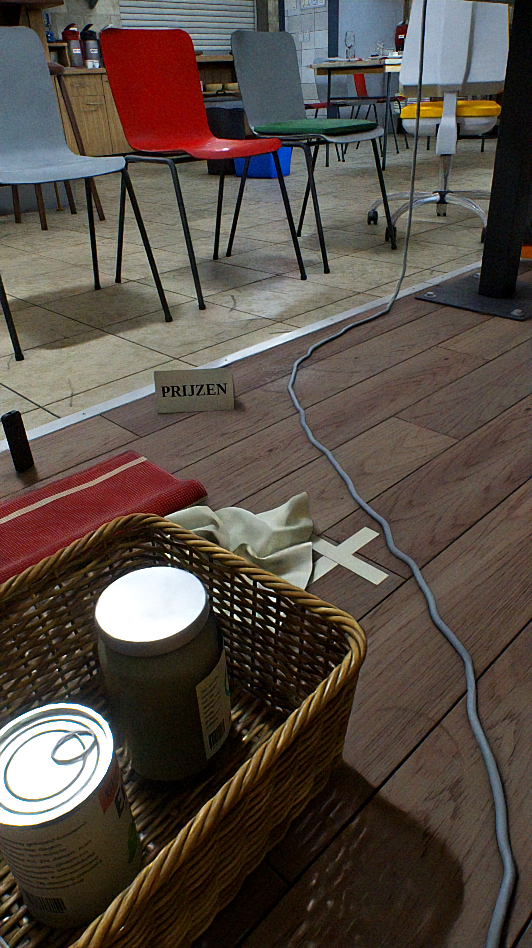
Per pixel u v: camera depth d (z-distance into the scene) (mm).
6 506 772
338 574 657
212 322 2008
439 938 377
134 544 542
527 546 684
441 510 747
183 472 843
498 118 7466
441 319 1329
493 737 489
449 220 3259
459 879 404
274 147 2144
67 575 502
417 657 559
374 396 1021
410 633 584
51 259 2853
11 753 364
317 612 434
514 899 393
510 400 989
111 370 1697
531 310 1337
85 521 744
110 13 6281
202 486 772
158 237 3180
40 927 386
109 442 923
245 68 2455
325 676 454
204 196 4292
